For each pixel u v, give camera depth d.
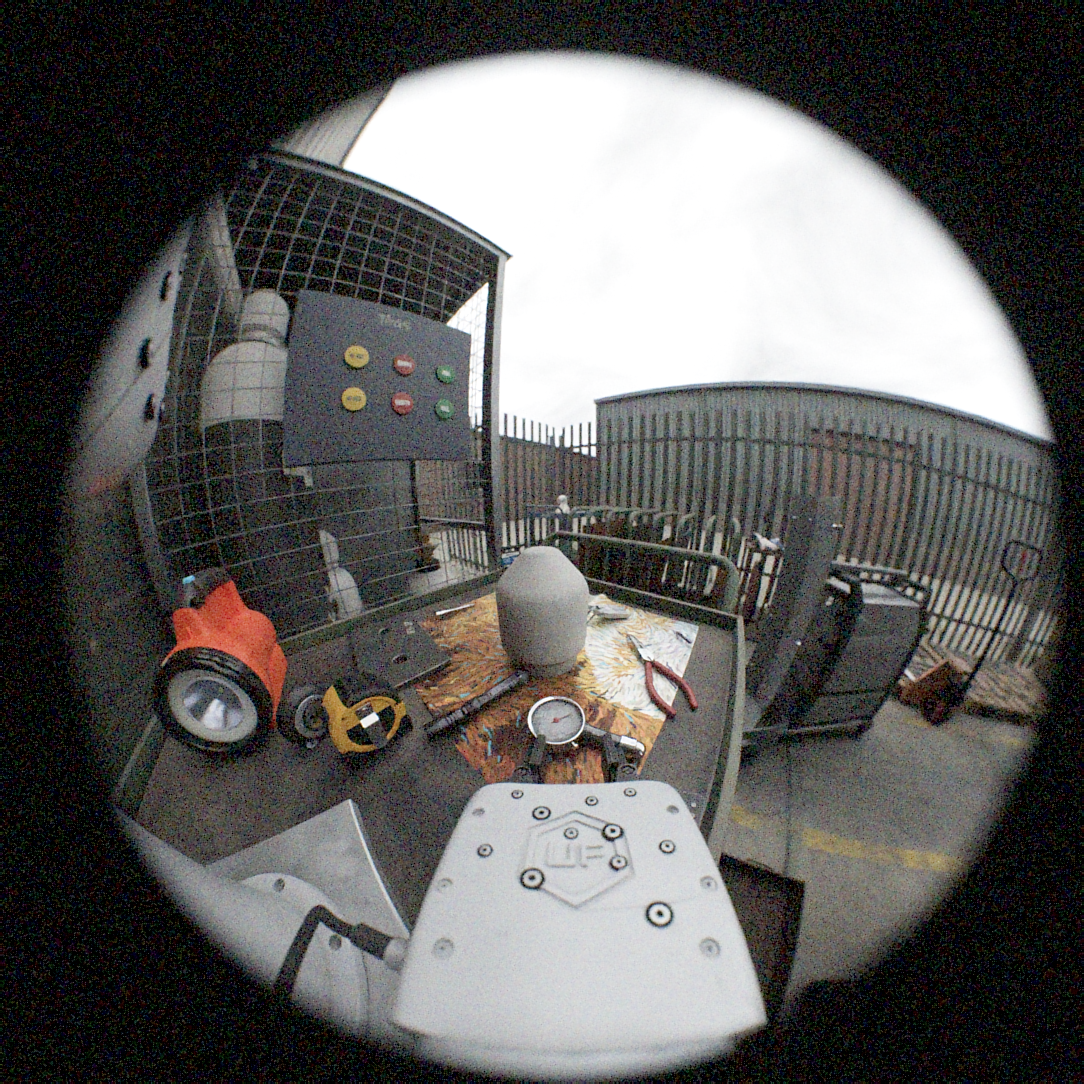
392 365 0.322
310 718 0.135
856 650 0.503
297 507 0.321
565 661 0.277
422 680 0.254
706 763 0.152
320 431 0.265
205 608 0.097
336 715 0.121
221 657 0.085
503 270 0.400
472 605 0.450
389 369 0.320
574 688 0.258
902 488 0.867
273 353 0.176
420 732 0.184
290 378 0.191
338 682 0.145
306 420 0.239
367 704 0.145
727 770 0.122
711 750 0.163
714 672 0.264
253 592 0.244
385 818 0.100
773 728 0.637
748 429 1.754
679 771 0.150
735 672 0.230
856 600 0.487
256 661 0.122
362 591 0.920
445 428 0.457
